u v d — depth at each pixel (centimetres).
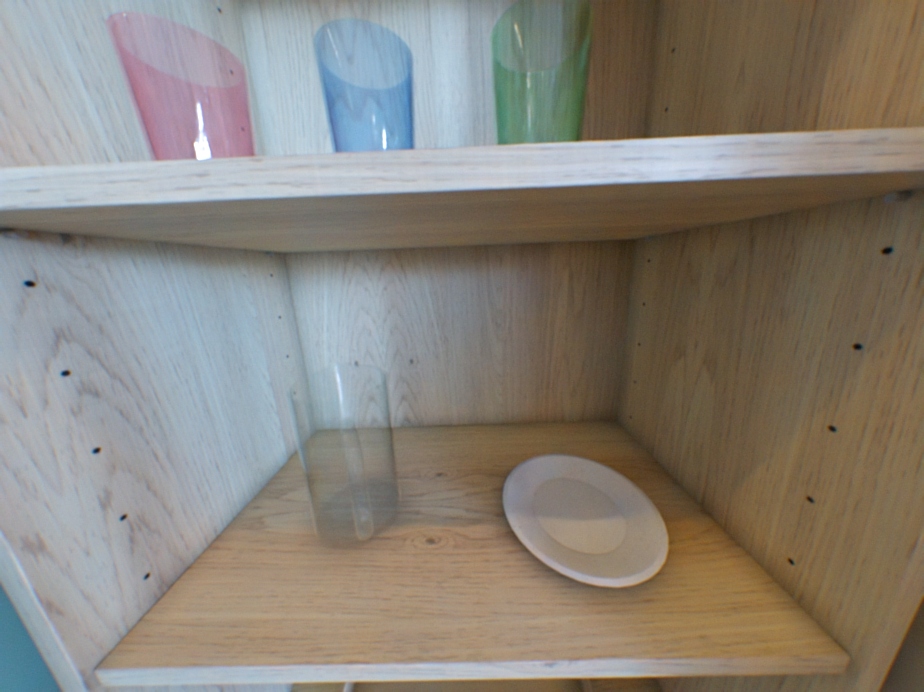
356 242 32.7
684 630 21.4
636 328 43.5
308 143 40.2
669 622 21.9
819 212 20.6
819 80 20.3
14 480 17.3
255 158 12.4
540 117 39.2
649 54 37.4
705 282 30.6
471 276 44.5
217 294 31.8
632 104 38.8
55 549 18.9
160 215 15.4
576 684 40.9
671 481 35.9
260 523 32.1
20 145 18.0
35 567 18.0
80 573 20.0
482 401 49.7
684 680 35.9
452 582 25.3
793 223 22.2
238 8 36.3
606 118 39.2
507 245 43.3
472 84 38.4
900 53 16.6
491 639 21.3
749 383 26.2
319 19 36.7
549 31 36.9
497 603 23.6
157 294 25.6
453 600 23.9
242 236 24.4
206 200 12.8
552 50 37.4
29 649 18.7
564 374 48.4
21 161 18.0
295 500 35.1
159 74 26.4
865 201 18.2
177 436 26.9
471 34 37.0
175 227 19.0
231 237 24.8
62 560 19.2
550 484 35.3
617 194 14.6
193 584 25.9
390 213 17.2
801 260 21.8
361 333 46.8
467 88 38.5
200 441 29.2
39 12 19.0
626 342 46.3
